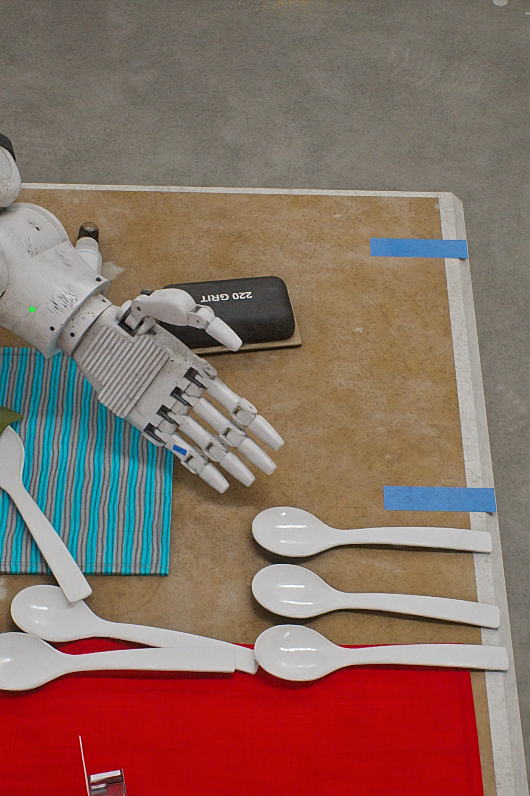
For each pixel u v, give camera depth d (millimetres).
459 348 1367
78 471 1261
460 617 1177
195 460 1233
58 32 2856
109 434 1287
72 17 2886
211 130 2688
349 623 1180
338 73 2799
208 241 1445
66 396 1313
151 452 1276
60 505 1239
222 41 2851
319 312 1390
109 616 1179
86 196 1481
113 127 2686
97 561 1205
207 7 2917
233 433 1216
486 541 1228
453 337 1375
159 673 1147
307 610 1181
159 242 1443
